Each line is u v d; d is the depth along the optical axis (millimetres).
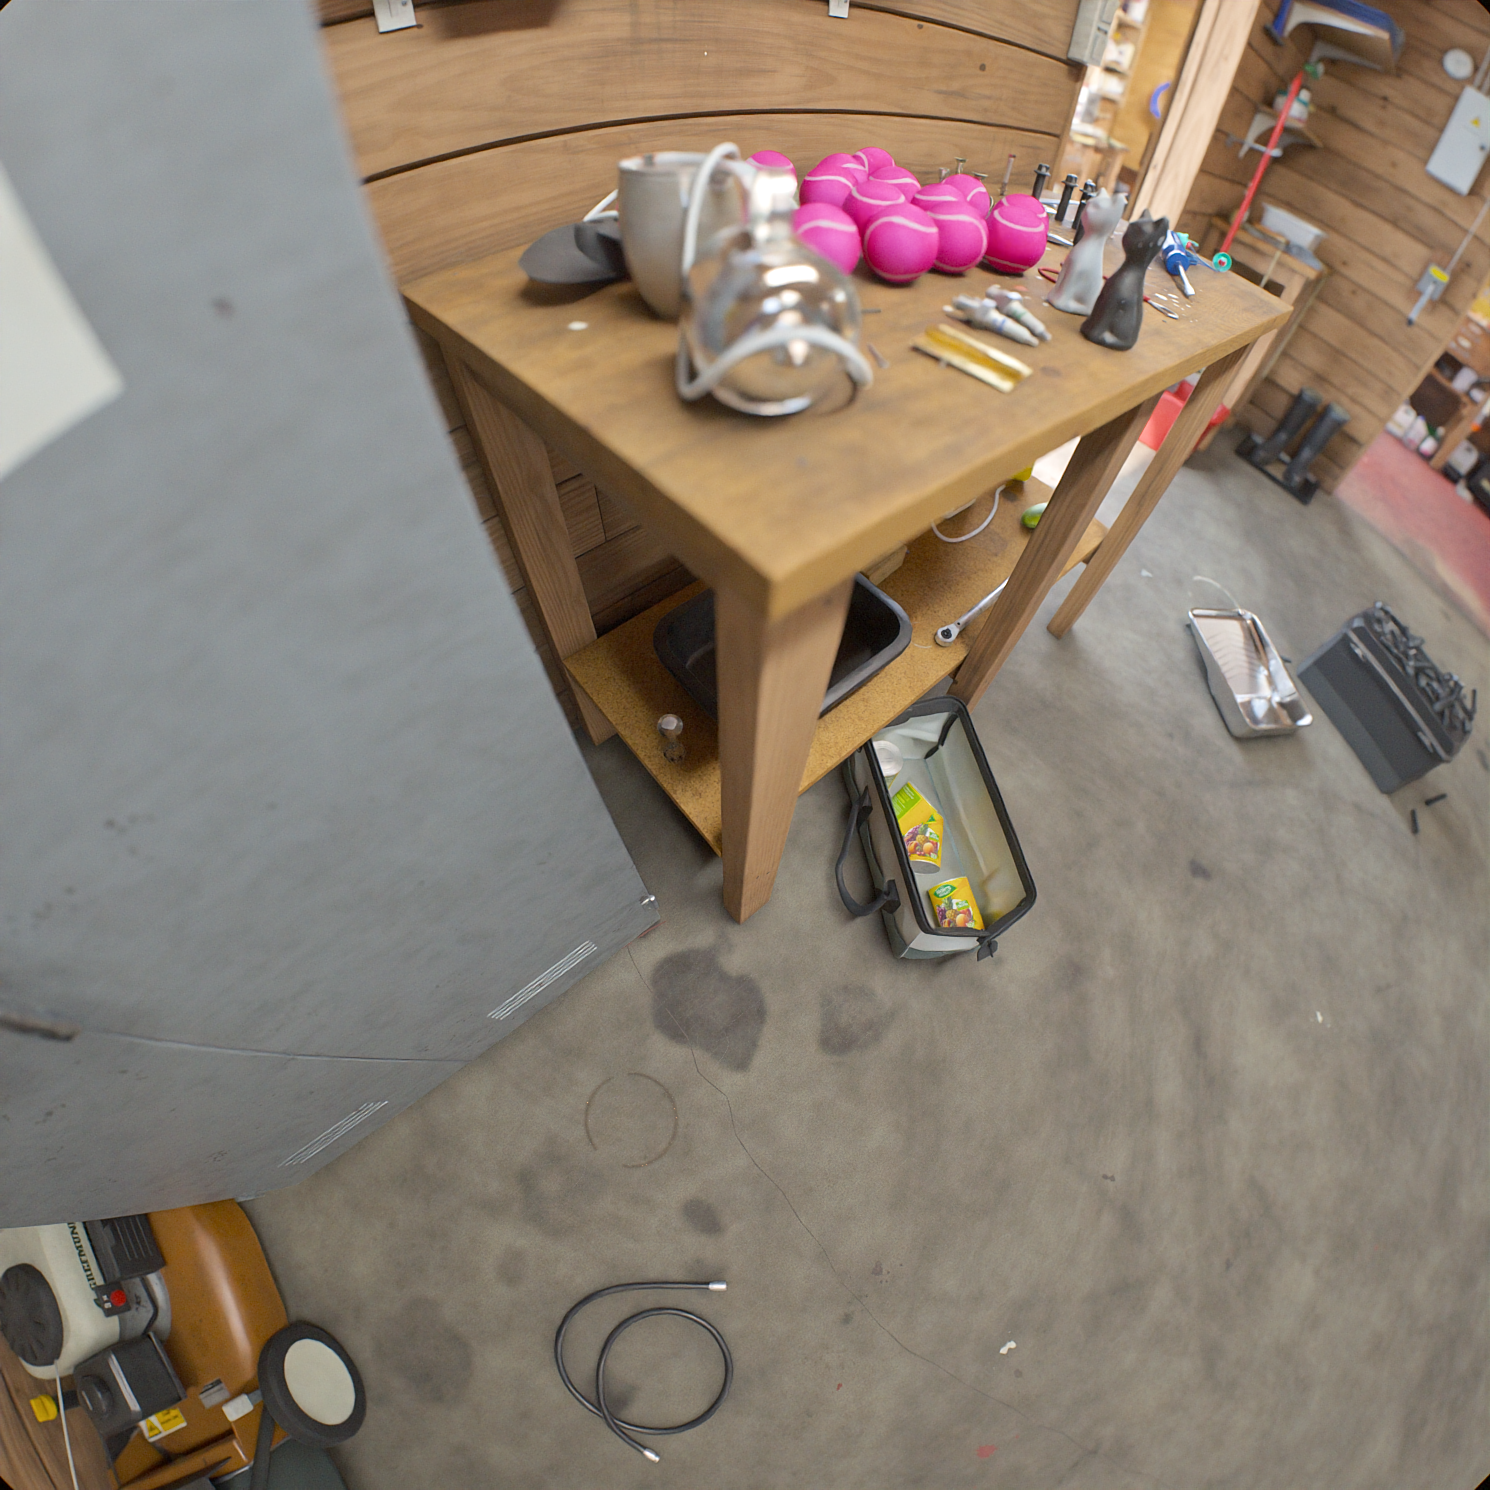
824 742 866
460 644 286
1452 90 606
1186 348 422
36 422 96
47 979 199
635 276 333
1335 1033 887
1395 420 2463
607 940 846
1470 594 1719
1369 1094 813
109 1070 269
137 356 109
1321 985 941
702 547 270
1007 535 1121
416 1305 673
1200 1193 765
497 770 382
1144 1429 556
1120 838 1115
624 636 955
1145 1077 879
